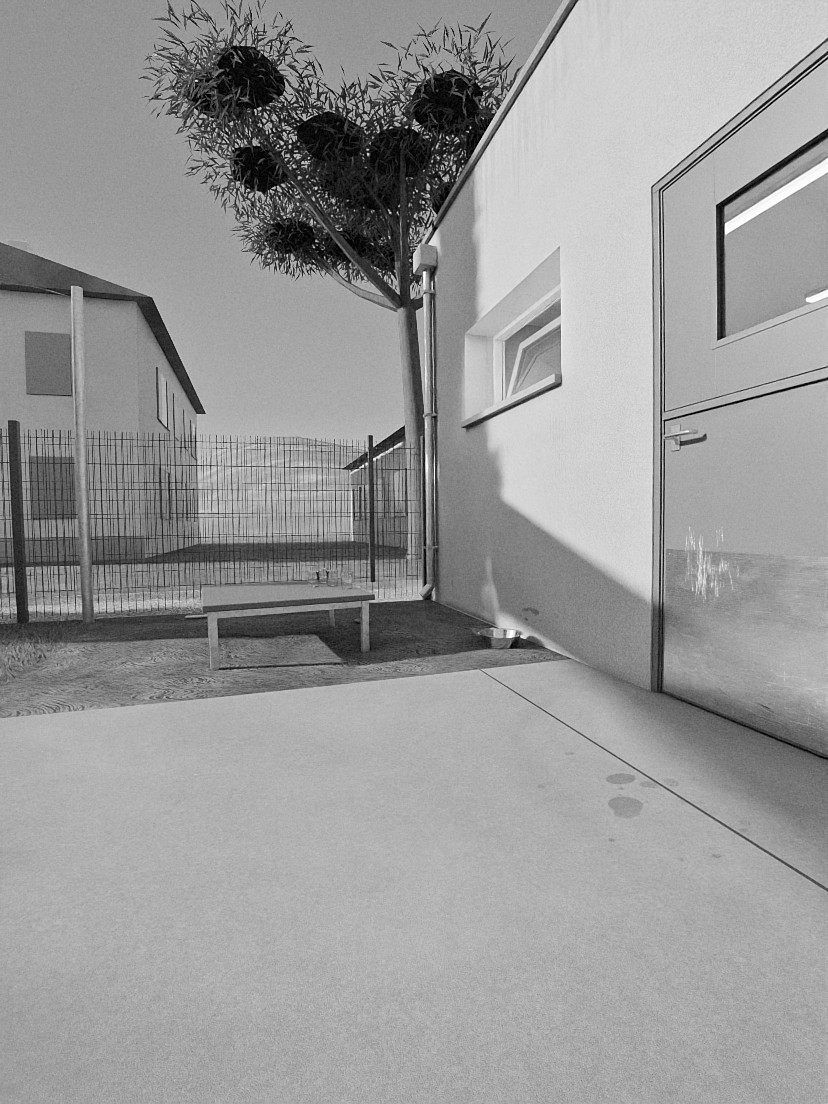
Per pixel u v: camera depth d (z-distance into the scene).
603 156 2.252
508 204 3.118
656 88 1.931
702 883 0.956
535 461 2.917
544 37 2.597
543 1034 0.670
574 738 1.641
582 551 2.514
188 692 2.147
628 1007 0.706
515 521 3.166
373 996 0.734
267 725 1.783
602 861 1.031
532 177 2.838
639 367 2.096
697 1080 0.602
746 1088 0.589
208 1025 0.686
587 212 2.381
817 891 0.919
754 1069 0.610
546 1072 0.620
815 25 1.351
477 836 1.127
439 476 4.466
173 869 1.019
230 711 1.921
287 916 0.893
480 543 3.677
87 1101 0.582
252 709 1.942
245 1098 0.592
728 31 1.614
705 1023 0.676
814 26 1.354
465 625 3.531
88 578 3.710
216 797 1.301
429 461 4.493
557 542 2.724
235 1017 0.699
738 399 1.670
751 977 0.745
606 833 1.127
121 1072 0.618
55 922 0.870
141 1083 0.606
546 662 2.556
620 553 2.247
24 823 1.174
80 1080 0.606
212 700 2.046
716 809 1.208
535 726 1.746
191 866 1.029
